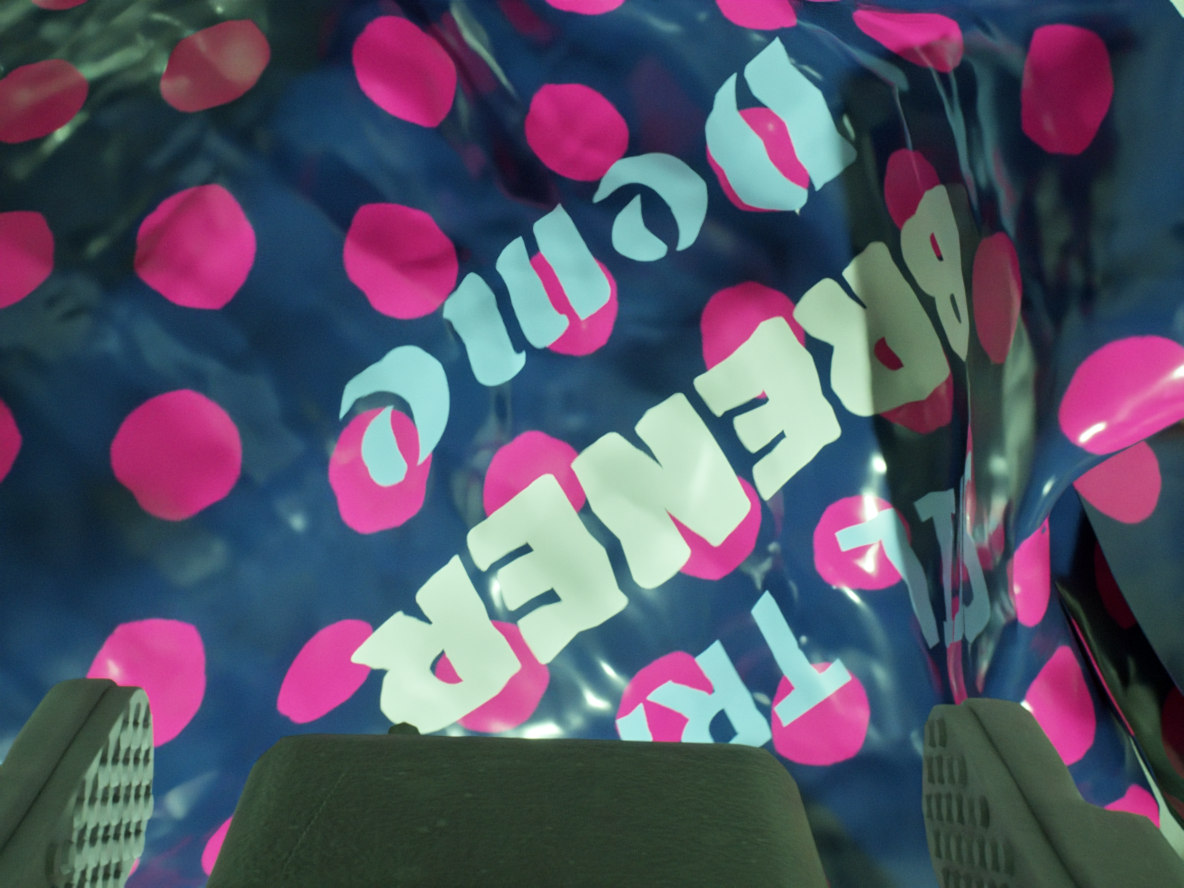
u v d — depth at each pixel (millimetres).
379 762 92
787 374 280
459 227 268
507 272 271
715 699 292
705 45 294
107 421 247
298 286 256
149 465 245
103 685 184
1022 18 239
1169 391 222
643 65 296
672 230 285
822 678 301
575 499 280
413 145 270
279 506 248
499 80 287
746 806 87
